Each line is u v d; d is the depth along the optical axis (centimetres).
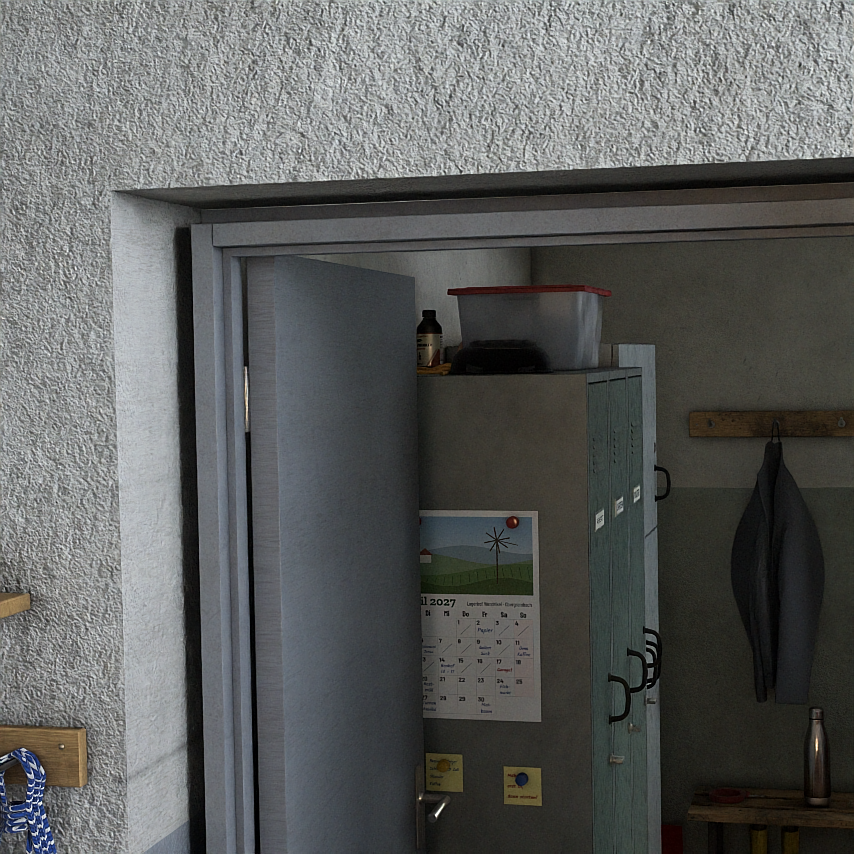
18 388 206.1
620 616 371.0
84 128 202.2
